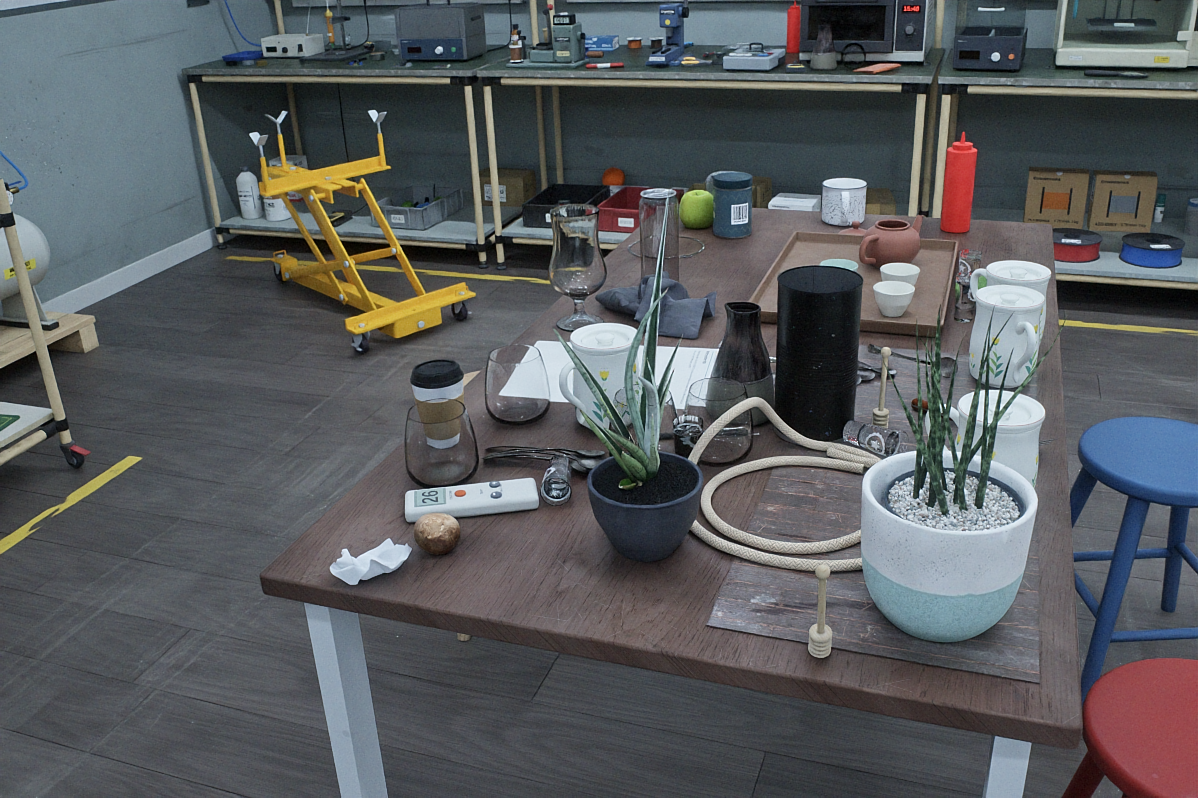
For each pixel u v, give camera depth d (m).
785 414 1.352
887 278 1.793
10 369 3.668
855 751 1.897
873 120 4.416
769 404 1.404
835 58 3.737
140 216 4.457
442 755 1.931
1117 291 3.901
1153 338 3.499
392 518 1.237
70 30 4.013
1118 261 3.710
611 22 4.614
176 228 4.665
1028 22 4.078
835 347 1.293
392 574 1.135
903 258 1.906
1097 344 3.473
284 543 2.595
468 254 4.618
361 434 3.108
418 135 5.139
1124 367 3.305
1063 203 4.042
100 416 3.293
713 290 1.884
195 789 1.877
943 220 2.136
